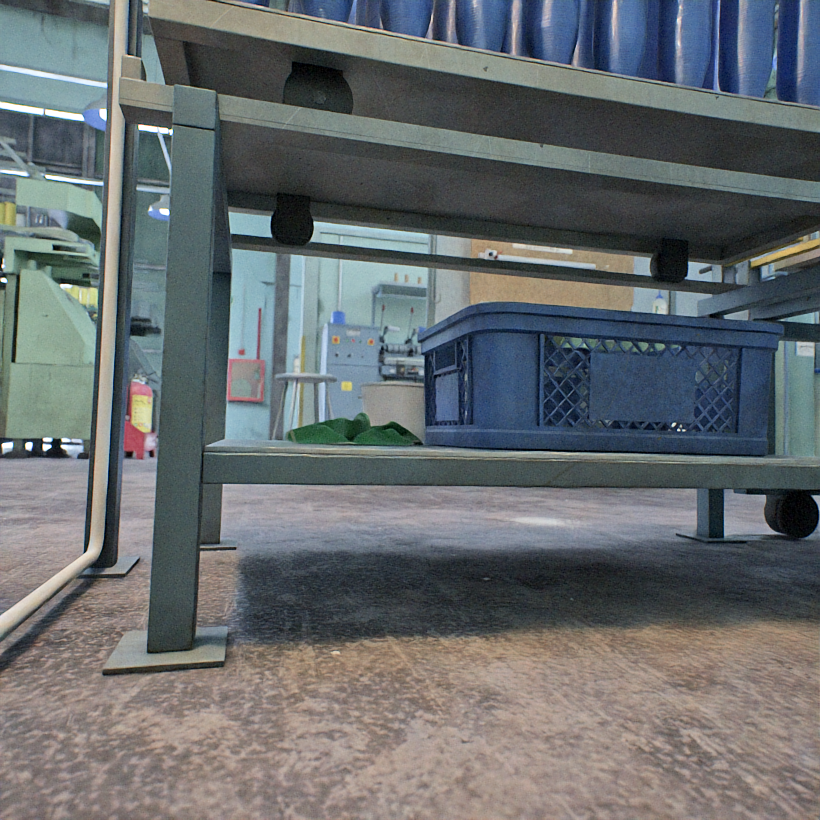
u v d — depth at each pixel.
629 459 0.738
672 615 0.767
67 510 1.562
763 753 0.436
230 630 0.658
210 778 0.381
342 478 0.624
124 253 0.936
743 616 0.775
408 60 0.688
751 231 1.279
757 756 0.432
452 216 1.232
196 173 0.599
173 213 0.592
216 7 0.640
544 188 1.084
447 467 0.652
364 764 0.400
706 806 0.370
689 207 1.156
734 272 1.443
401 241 6.655
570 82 0.735
